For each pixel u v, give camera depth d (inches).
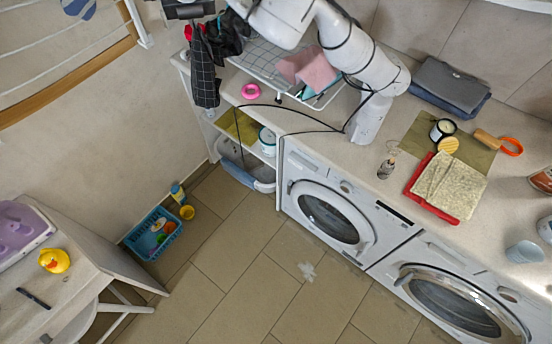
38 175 43.14
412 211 37.89
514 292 37.32
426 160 40.96
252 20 21.00
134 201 64.35
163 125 58.31
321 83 40.60
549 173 37.36
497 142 41.20
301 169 51.34
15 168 40.21
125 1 37.19
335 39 23.93
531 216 37.73
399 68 30.25
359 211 49.66
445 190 37.92
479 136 41.74
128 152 54.92
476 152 42.02
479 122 44.51
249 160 80.99
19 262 38.42
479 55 43.56
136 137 54.42
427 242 42.24
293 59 44.85
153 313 64.31
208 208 75.59
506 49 41.11
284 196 66.35
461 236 36.44
